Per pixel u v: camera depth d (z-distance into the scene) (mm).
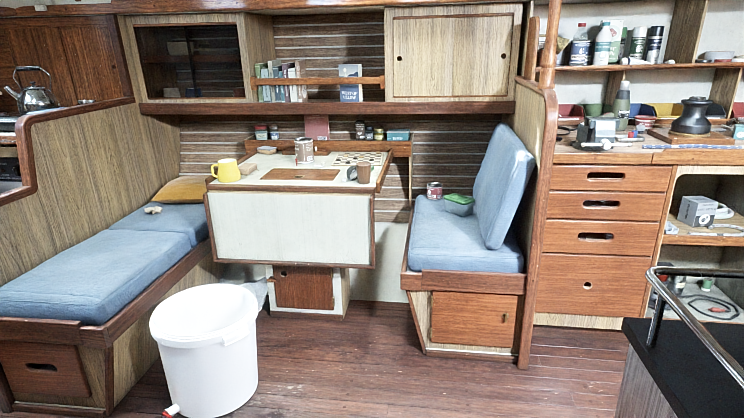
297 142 2216
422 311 1887
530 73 1916
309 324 2186
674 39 2153
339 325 2172
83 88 2407
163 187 2386
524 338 1802
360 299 2394
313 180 1984
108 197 2181
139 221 2179
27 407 1702
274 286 2194
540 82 1579
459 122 2592
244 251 2009
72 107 1956
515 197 1672
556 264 1846
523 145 1788
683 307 283
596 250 1801
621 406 370
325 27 2556
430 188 2333
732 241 1769
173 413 1630
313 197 1868
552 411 1649
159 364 1944
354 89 2324
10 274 1693
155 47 2515
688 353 315
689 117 1789
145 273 1753
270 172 2120
